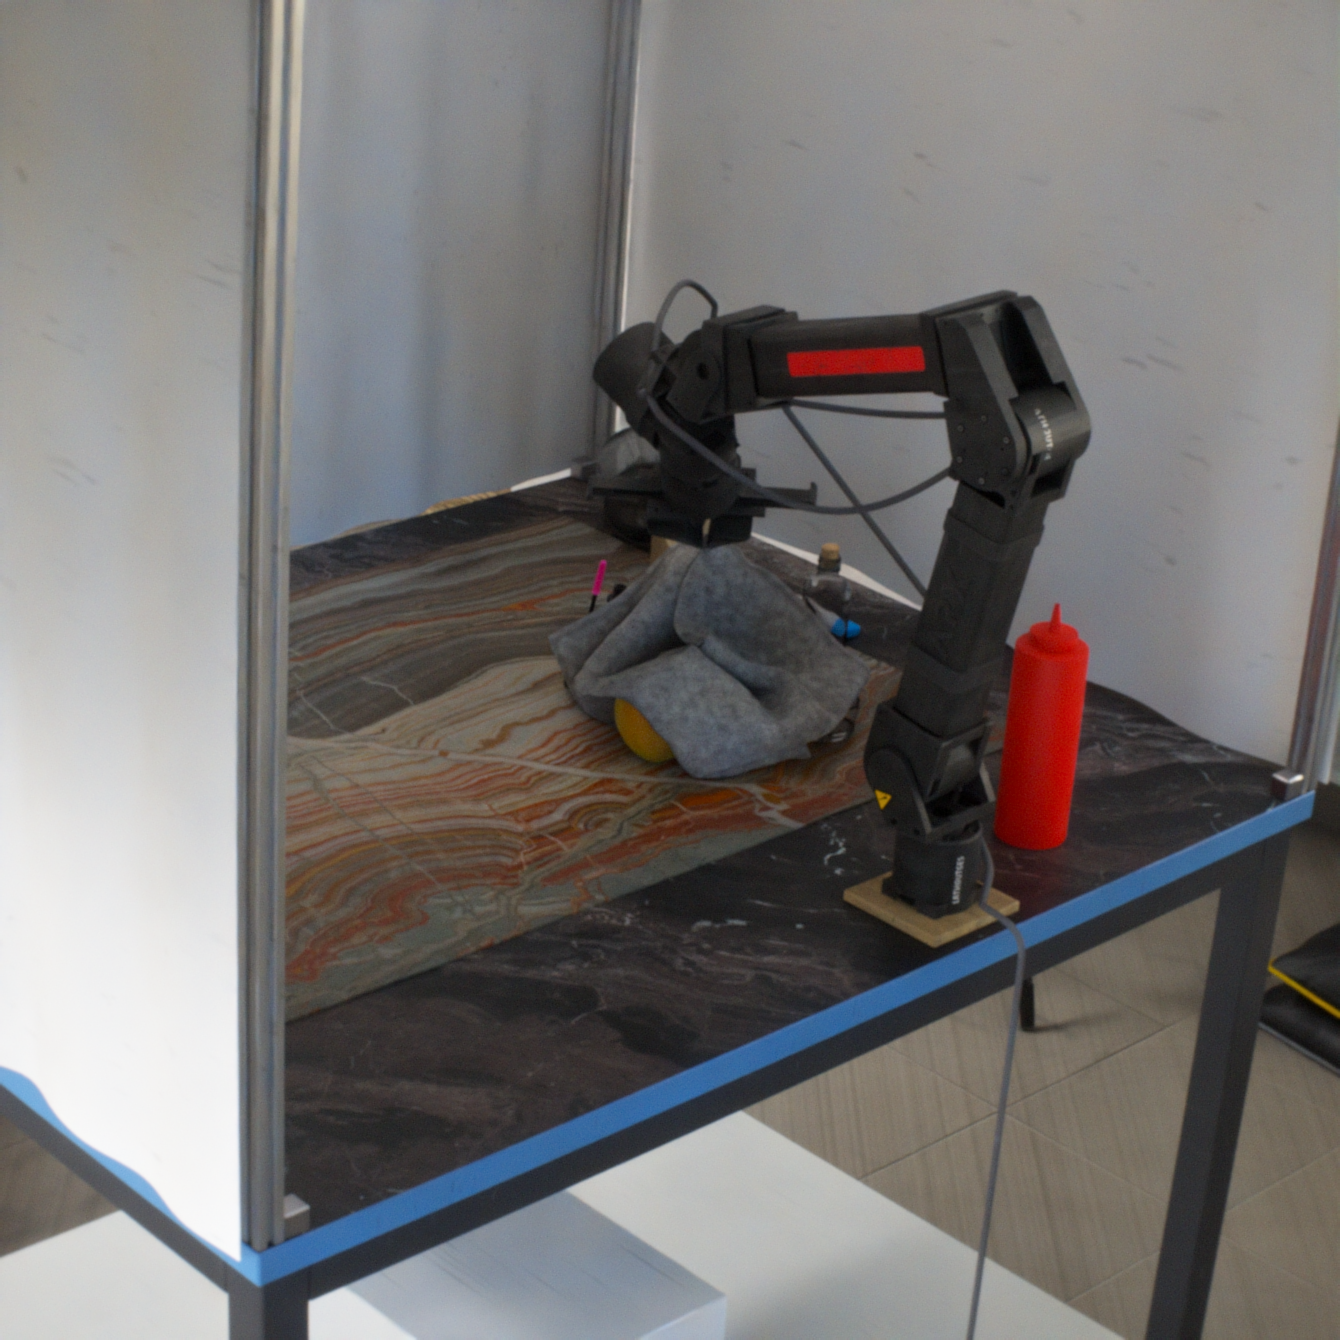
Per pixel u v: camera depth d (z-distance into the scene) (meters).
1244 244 2.442
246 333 1.626
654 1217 2.947
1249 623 2.530
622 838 2.359
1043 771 2.359
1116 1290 3.274
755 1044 2.111
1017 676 2.345
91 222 1.691
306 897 2.245
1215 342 2.491
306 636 2.657
